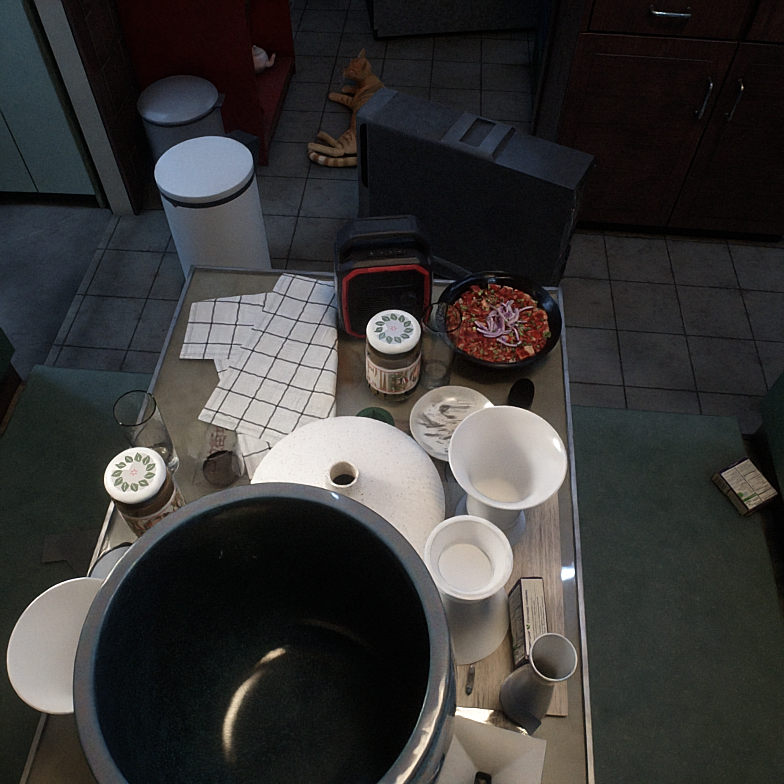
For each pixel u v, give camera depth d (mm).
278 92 2671
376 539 575
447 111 1879
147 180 2466
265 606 779
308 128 2657
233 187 1805
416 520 820
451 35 3040
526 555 880
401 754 466
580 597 849
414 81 2832
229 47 2175
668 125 1935
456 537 744
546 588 855
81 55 1925
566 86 1902
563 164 1762
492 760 691
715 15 1684
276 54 2815
